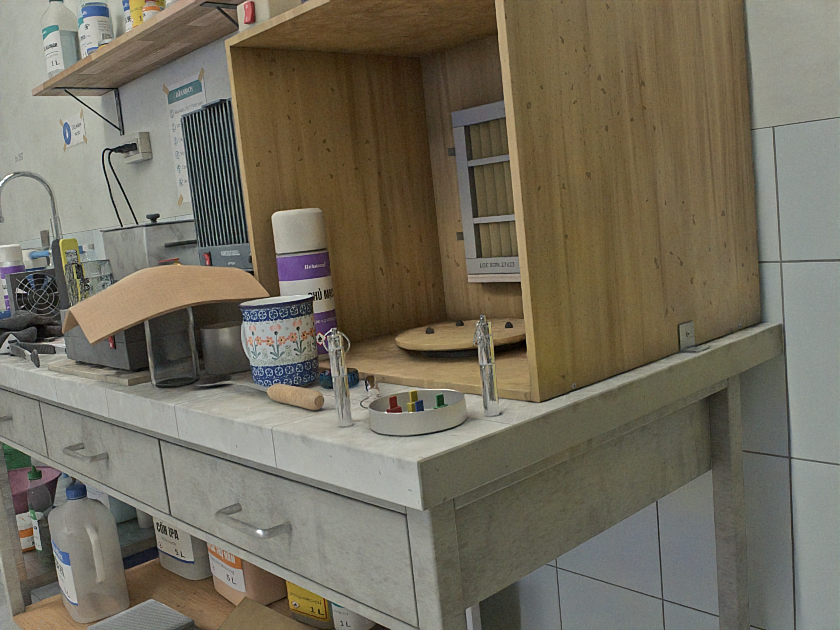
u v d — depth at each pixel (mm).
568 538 841
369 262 1177
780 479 1046
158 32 1741
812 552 1028
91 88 2255
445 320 1280
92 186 2560
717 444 1025
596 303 789
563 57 747
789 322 1005
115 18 2255
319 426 738
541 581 1392
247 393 923
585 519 860
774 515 1059
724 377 912
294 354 897
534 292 727
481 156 1146
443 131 1222
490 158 1121
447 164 1227
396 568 717
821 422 995
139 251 1823
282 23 933
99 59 1926
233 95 1029
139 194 2314
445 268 1266
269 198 1064
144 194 2290
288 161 1082
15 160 3084
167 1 1688
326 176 1123
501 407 737
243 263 1298
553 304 745
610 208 801
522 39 709
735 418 1015
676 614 1198
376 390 809
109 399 1045
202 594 1872
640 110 833
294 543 841
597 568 1296
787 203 983
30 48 2784
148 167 2245
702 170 918
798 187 970
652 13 845
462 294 1248
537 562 808
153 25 1680
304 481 802
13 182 3143
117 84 2254
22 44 2837
